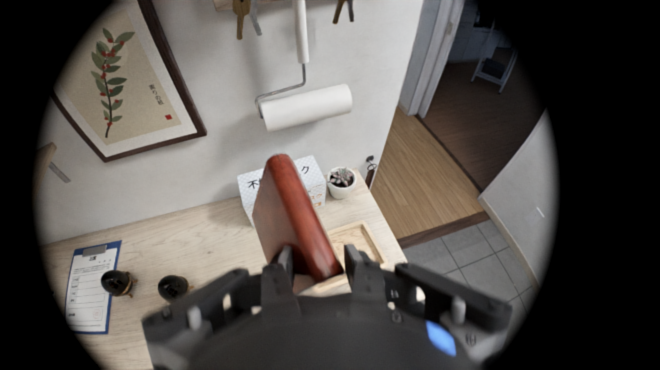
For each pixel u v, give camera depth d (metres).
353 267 0.130
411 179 1.726
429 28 1.565
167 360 0.072
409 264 0.112
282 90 0.378
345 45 0.382
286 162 0.173
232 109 0.428
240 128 0.466
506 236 1.364
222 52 0.344
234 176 0.572
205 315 0.092
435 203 1.588
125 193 0.522
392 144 1.959
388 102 0.504
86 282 0.506
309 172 0.534
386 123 0.555
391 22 0.363
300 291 0.165
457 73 2.633
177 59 0.334
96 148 0.391
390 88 0.475
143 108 0.362
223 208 0.615
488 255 1.331
